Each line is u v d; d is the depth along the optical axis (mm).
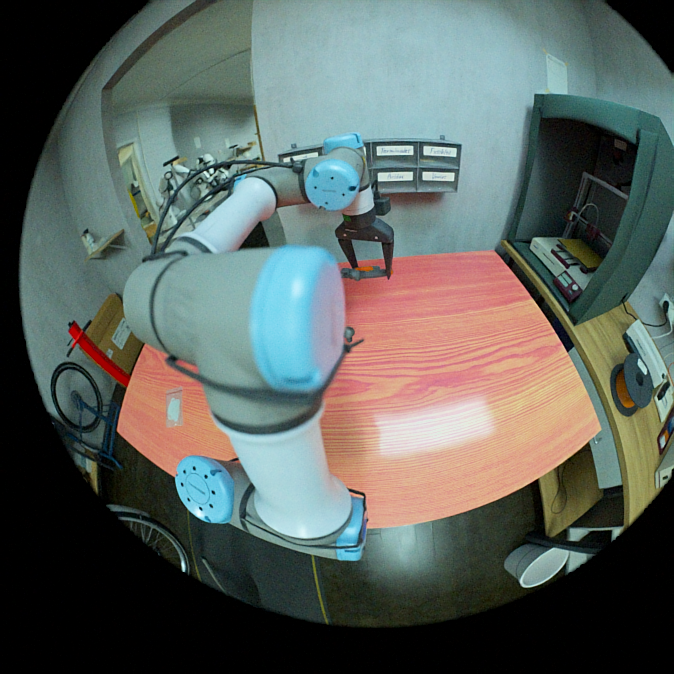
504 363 385
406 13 286
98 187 354
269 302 66
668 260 231
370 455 268
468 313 506
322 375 78
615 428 178
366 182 323
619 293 406
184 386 327
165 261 88
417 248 947
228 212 163
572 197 696
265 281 69
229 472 112
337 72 450
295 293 68
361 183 316
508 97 491
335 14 278
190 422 259
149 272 79
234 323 64
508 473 199
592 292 398
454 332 465
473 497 180
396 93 516
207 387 66
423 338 460
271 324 64
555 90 412
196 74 973
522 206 708
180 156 1869
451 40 358
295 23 281
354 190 222
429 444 278
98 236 543
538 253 744
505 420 286
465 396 343
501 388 341
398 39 370
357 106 542
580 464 369
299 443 83
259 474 68
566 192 682
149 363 345
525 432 255
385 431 304
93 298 637
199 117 1992
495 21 251
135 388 262
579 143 507
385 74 467
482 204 812
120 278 836
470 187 760
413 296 564
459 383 366
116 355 744
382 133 613
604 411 249
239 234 173
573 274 560
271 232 2200
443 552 277
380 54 413
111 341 723
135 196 2158
